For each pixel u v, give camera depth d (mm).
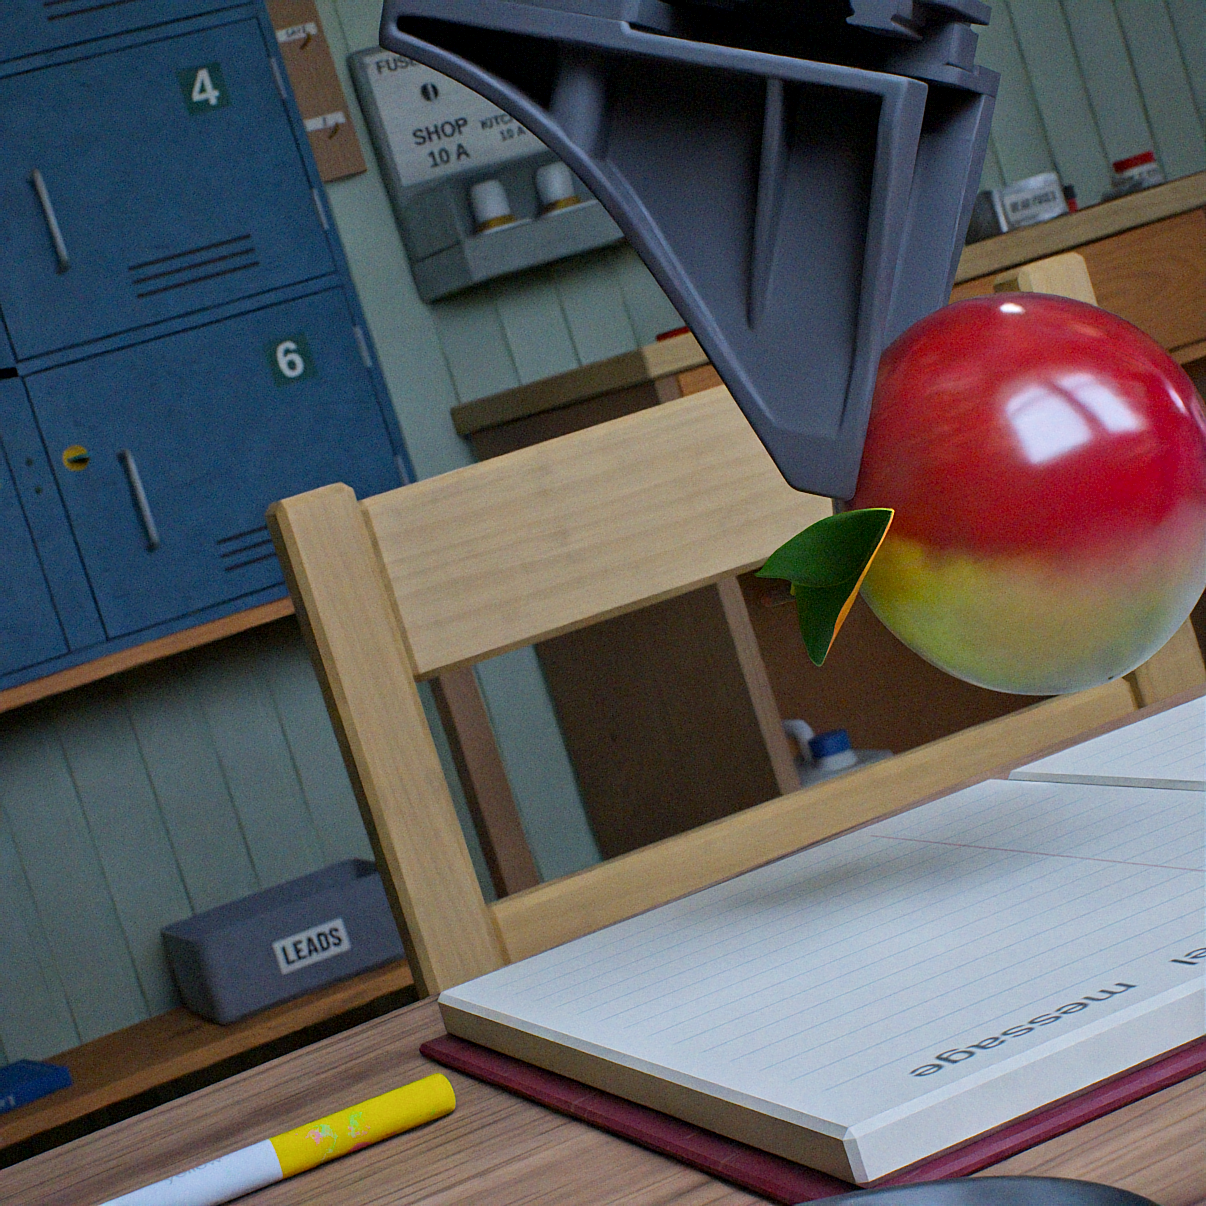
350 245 3394
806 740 3319
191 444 2964
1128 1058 443
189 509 2959
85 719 3229
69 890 3210
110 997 3223
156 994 3245
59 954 3201
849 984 515
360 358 3047
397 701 1170
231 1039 2957
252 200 3007
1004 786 656
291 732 3329
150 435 2946
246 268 2999
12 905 3183
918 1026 472
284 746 3332
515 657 3452
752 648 2974
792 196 520
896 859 612
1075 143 3832
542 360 3489
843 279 520
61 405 2909
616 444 1206
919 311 577
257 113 3015
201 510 2964
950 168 573
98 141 2942
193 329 2972
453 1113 566
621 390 3018
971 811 639
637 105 526
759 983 537
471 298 3455
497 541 1190
